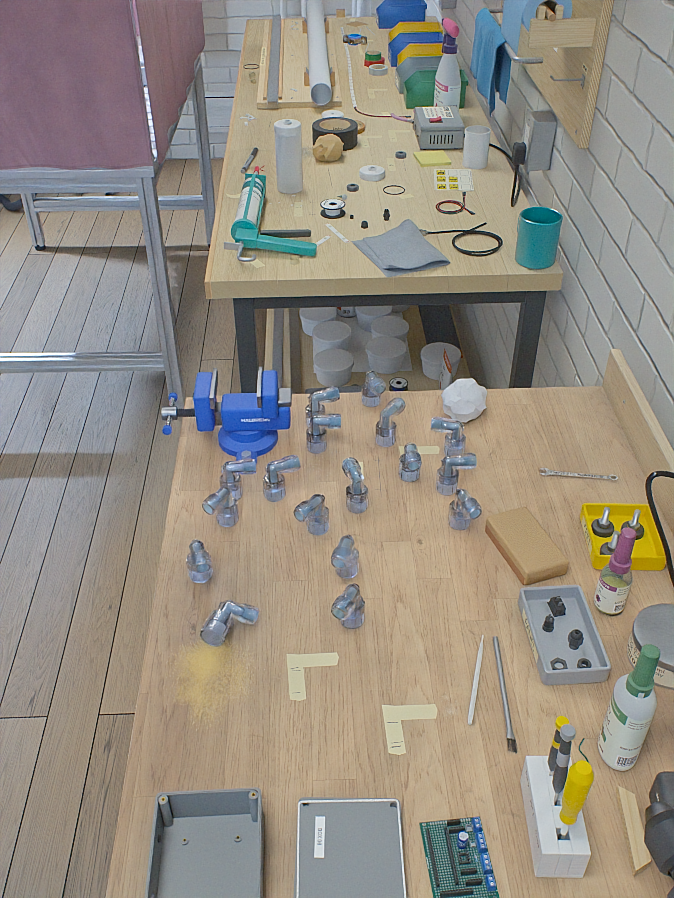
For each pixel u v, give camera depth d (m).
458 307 3.079
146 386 3.012
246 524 1.192
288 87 2.584
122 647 2.156
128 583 2.317
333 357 2.617
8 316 3.380
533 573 1.090
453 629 1.050
